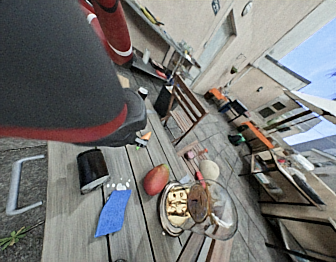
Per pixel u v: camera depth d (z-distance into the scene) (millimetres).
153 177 362
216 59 3434
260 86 4890
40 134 62
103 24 343
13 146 621
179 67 2281
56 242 252
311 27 4900
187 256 482
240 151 3271
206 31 2407
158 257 332
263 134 3847
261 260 1224
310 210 1547
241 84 5379
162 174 374
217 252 362
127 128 126
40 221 537
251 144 4513
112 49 465
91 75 51
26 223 519
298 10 3523
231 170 2071
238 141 3085
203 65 3601
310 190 1545
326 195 1658
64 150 338
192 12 1982
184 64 2840
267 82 4727
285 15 3390
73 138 80
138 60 1911
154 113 747
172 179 508
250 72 5095
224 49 3244
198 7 1974
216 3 2077
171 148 635
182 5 1832
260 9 2727
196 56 2824
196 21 2133
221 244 386
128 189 373
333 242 1409
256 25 3079
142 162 461
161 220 365
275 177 2464
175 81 740
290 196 1857
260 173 1893
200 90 4553
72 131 70
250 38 3386
